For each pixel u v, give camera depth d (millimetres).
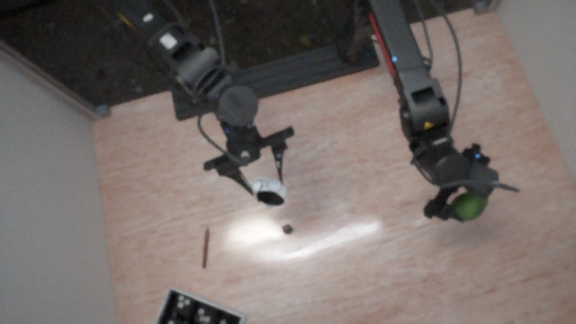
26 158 903
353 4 784
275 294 1075
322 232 1107
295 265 1090
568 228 1062
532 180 1101
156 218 1152
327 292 1067
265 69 1213
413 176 1128
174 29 715
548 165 1108
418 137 723
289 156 1170
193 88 666
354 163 1150
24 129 923
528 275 1040
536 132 1134
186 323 1069
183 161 1190
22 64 925
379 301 1051
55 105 1072
